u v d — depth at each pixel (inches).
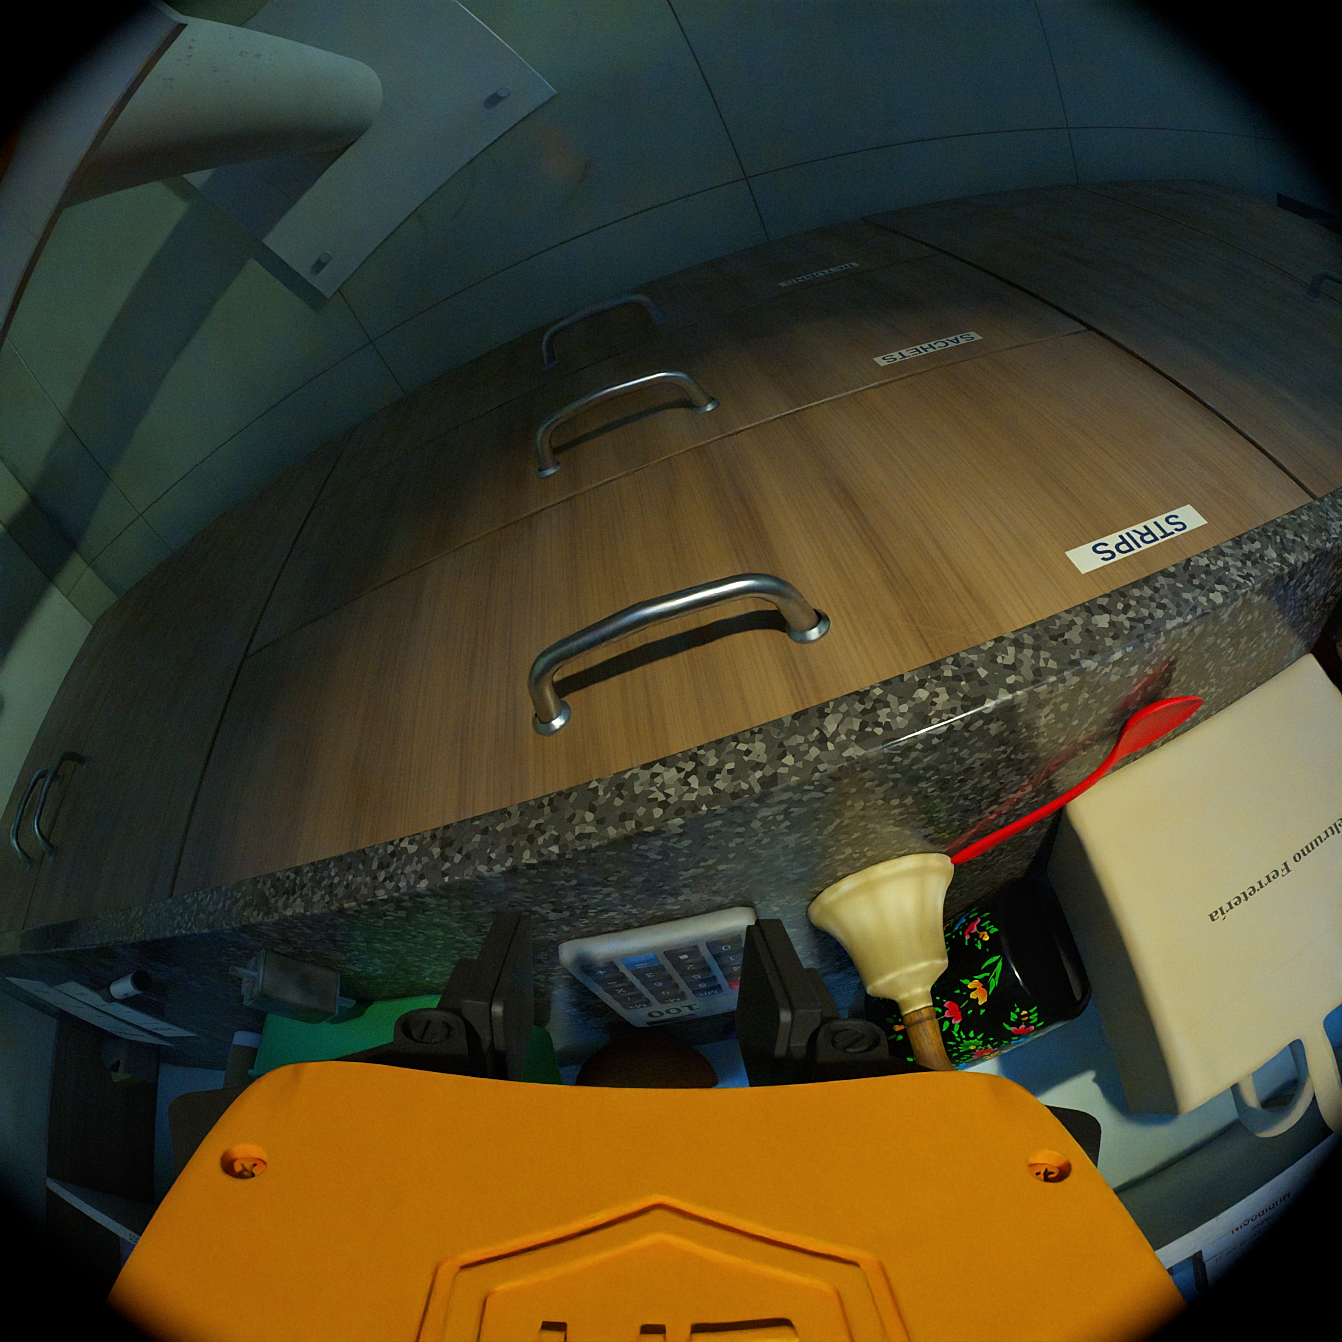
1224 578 7.64
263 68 10.82
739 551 13.54
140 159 8.51
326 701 16.01
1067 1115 2.77
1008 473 12.08
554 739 12.13
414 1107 2.19
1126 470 10.83
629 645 12.97
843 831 10.21
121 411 31.56
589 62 22.95
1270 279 13.21
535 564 16.08
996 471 12.25
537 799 10.35
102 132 5.14
